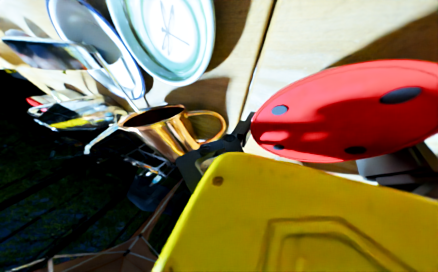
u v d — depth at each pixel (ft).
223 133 0.596
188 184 0.219
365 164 0.238
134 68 0.425
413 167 0.167
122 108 0.767
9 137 28.288
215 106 0.473
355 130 0.196
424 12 0.175
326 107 0.185
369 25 0.201
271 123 0.248
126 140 10.618
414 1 0.172
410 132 0.170
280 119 0.232
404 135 0.175
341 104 0.174
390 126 0.173
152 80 0.487
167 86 0.483
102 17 0.321
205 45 0.283
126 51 0.379
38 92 8.920
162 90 0.512
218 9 0.252
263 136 0.287
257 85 0.348
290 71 0.292
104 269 4.396
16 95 10.325
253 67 0.318
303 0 0.205
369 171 0.225
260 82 0.338
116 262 5.016
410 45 0.201
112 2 0.263
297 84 0.173
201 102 0.484
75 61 0.371
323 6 0.203
